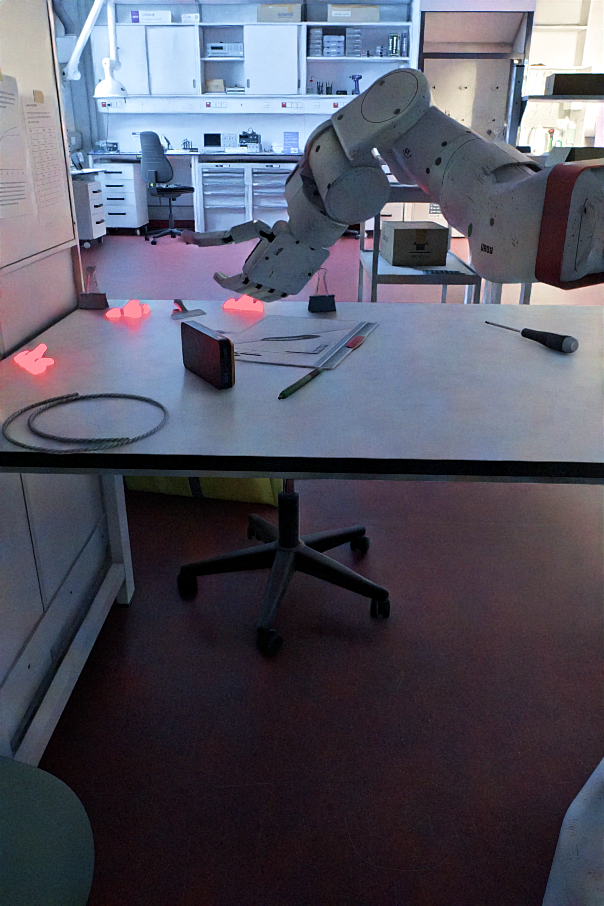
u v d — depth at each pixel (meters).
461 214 0.685
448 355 1.142
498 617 1.736
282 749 1.358
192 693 1.494
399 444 0.810
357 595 1.817
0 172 1.106
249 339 1.223
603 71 8.231
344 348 1.166
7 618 1.199
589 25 8.052
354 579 1.703
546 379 1.031
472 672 1.557
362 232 3.735
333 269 6.302
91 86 8.481
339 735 1.391
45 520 1.357
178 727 1.408
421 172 0.729
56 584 1.419
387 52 8.210
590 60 8.191
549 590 1.841
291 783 1.287
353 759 1.337
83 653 1.417
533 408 0.920
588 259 0.546
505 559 1.976
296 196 0.833
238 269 6.279
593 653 1.616
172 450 0.792
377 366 1.086
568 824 0.789
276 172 8.004
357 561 1.963
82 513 1.566
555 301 5.113
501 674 1.551
